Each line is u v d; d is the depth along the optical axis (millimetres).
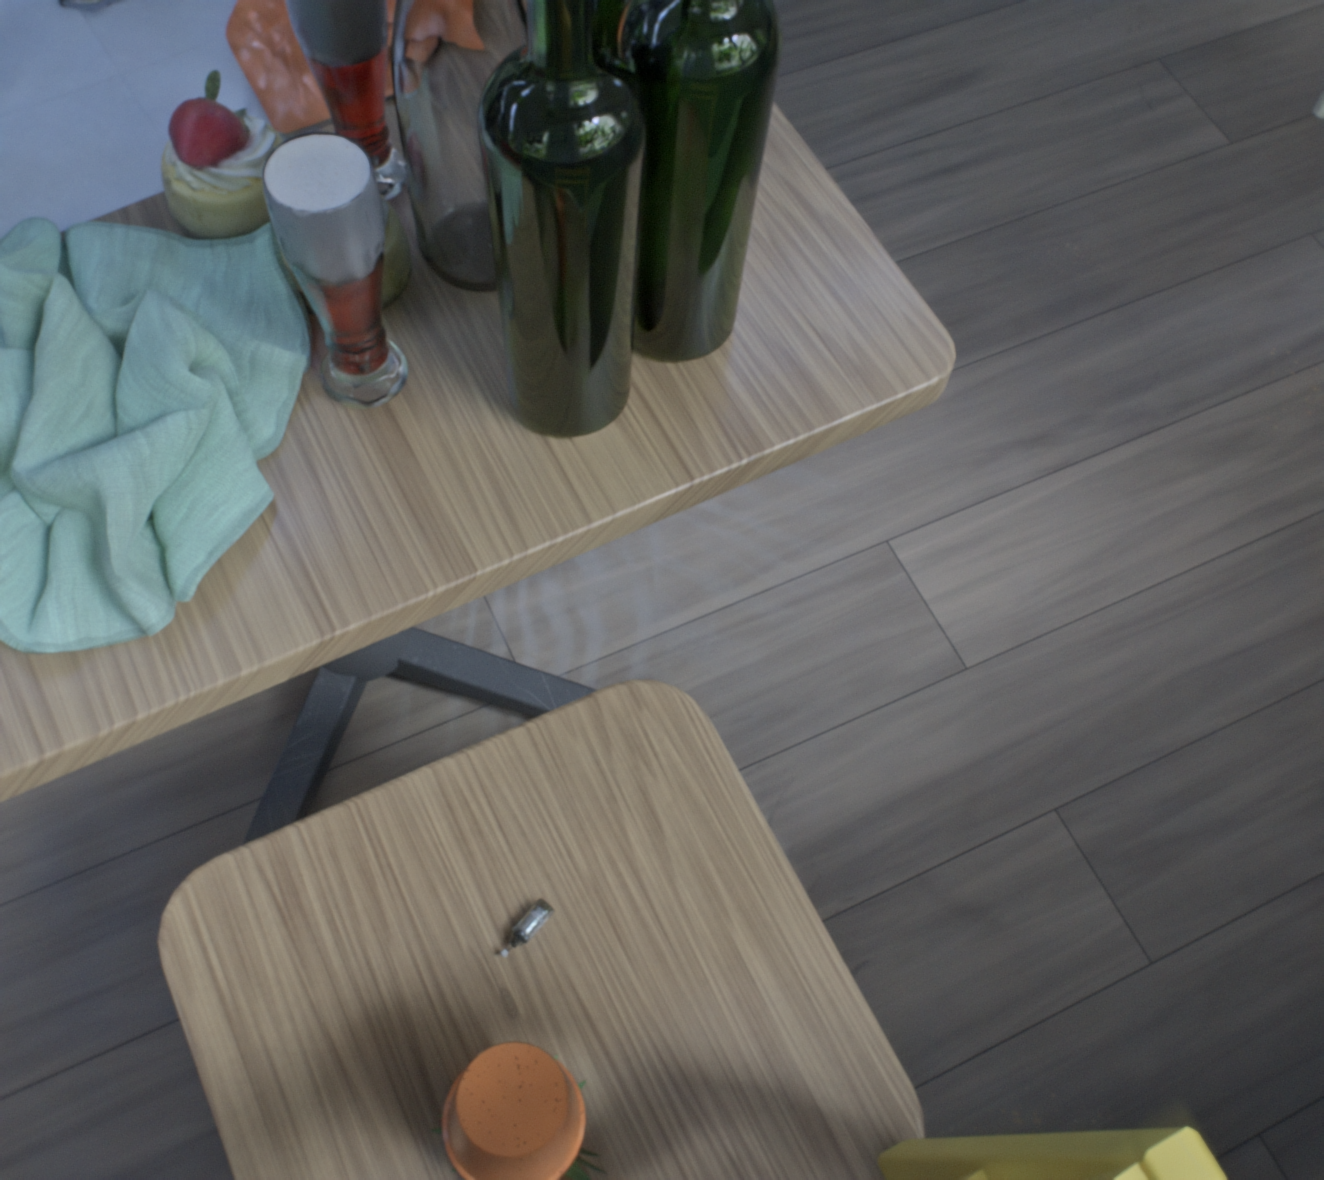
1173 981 1429
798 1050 936
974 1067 1378
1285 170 1971
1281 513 1702
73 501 715
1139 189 1938
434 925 961
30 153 877
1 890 1405
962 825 1494
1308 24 2115
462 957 952
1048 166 1949
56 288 754
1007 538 1663
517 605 1586
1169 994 1422
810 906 984
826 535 1651
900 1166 855
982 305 1827
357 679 1461
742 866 992
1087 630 1612
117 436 757
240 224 835
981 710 1557
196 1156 1302
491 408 807
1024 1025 1400
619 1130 906
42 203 859
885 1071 933
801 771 1512
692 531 1644
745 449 803
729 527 1649
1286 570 1664
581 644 1568
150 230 837
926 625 1603
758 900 982
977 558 1648
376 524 767
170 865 1426
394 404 804
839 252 876
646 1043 932
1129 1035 1401
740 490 1674
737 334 841
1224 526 1688
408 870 978
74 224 829
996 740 1542
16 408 739
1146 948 1443
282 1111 900
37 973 1370
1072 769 1531
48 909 1399
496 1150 772
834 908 1444
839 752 1525
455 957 952
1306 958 1448
